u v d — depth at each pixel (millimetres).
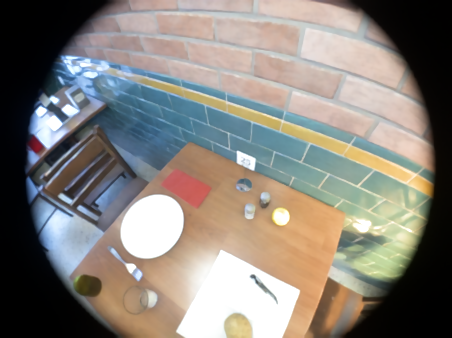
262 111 551
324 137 499
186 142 987
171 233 646
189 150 901
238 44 433
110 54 747
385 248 708
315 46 345
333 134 476
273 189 755
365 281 1093
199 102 678
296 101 466
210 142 848
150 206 717
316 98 433
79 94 1130
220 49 469
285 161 664
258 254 610
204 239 646
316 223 663
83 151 816
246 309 513
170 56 582
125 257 611
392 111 347
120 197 1080
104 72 901
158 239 640
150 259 608
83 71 1037
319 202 712
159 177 812
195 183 777
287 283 551
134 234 651
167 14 460
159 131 1068
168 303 527
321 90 410
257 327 481
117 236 657
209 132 792
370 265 891
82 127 2187
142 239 640
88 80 1099
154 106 881
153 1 444
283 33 361
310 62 379
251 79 494
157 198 729
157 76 693
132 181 1146
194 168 834
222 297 535
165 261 604
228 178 795
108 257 610
